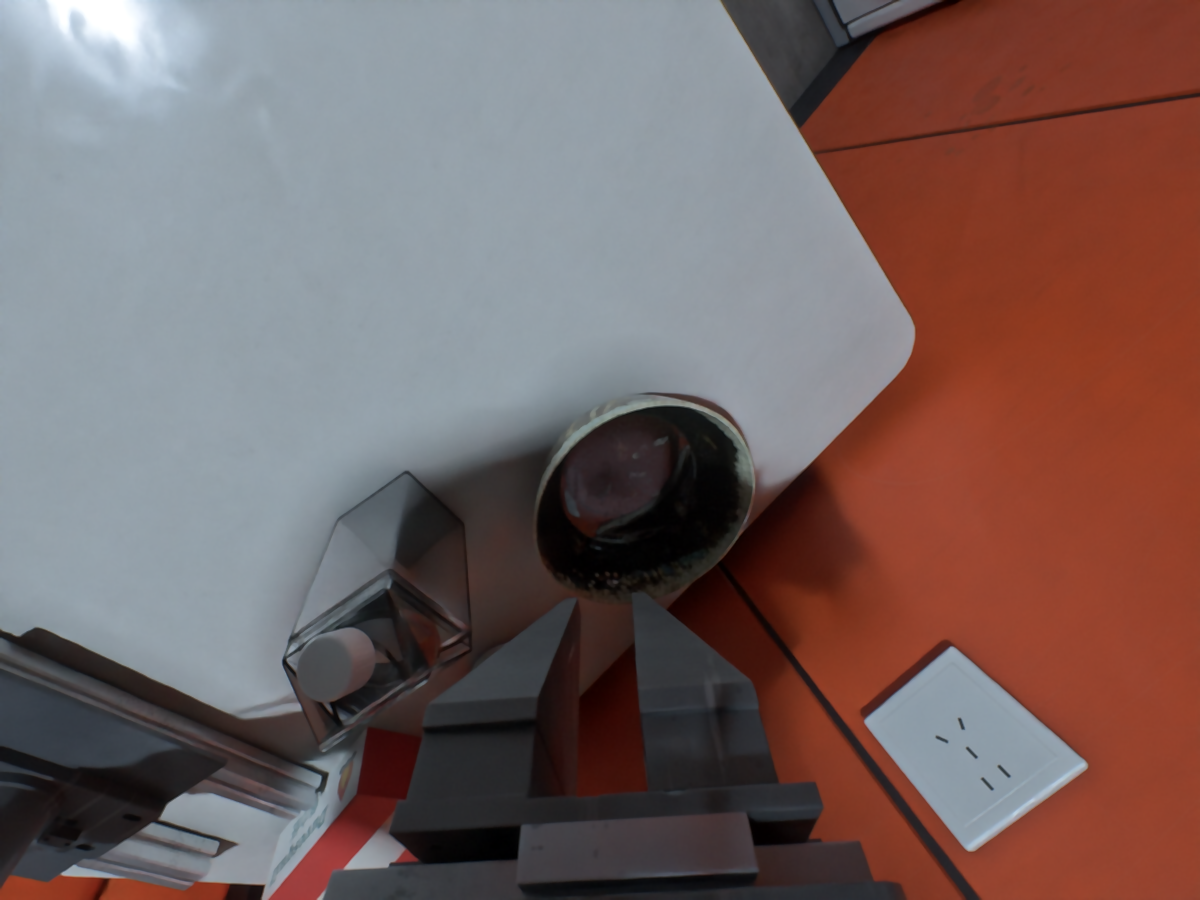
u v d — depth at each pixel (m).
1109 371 0.356
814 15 0.944
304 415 0.323
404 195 0.282
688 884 0.080
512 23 0.259
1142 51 0.471
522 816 0.085
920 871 0.296
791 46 0.958
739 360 0.397
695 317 0.369
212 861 0.503
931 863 0.295
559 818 0.085
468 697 0.107
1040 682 0.300
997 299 0.451
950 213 0.547
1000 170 0.526
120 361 0.281
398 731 0.490
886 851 0.312
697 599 0.532
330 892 0.084
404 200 0.283
